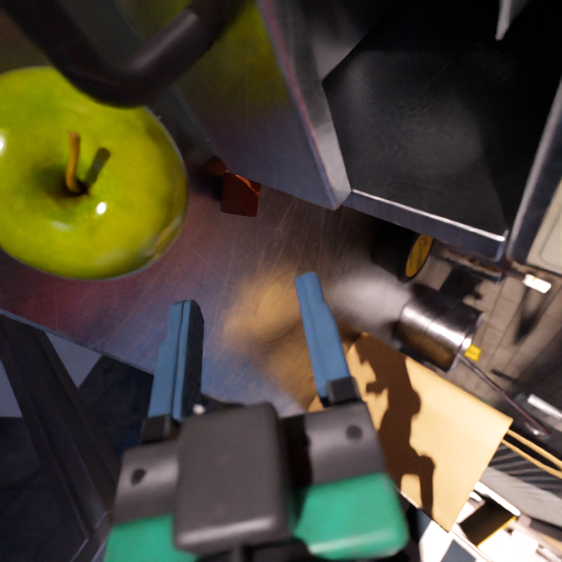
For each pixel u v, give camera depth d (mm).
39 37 75
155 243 127
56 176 107
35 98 98
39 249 111
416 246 417
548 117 130
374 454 87
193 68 120
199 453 78
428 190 134
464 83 157
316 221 328
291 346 402
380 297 554
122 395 1334
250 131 131
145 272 215
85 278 126
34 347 405
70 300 188
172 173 123
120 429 1406
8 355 404
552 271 108
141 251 124
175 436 112
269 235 287
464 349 735
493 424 431
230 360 324
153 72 93
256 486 71
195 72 121
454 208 125
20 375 380
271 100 106
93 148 104
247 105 117
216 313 281
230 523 67
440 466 432
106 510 257
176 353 131
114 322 214
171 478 92
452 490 415
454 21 185
